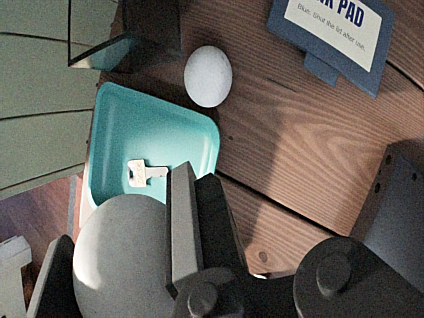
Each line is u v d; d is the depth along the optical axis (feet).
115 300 0.189
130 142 0.931
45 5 1.198
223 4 0.794
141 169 0.919
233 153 0.839
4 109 1.127
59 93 1.580
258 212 0.833
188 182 0.217
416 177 0.556
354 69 0.646
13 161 1.295
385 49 0.605
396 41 0.633
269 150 0.805
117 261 0.196
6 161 1.231
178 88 0.870
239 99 0.815
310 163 0.771
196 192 0.228
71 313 0.220
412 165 0.557
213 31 0.814
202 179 0.238
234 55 0.804
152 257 0.207
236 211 0.854
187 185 0.215
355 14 0.622
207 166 0.820
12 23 0.999
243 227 0.853
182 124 0.855
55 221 4.963
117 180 0.968
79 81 1.747
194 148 0.859
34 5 1.113
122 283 0.192
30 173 1.479
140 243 0.208
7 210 5.857
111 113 0.935
